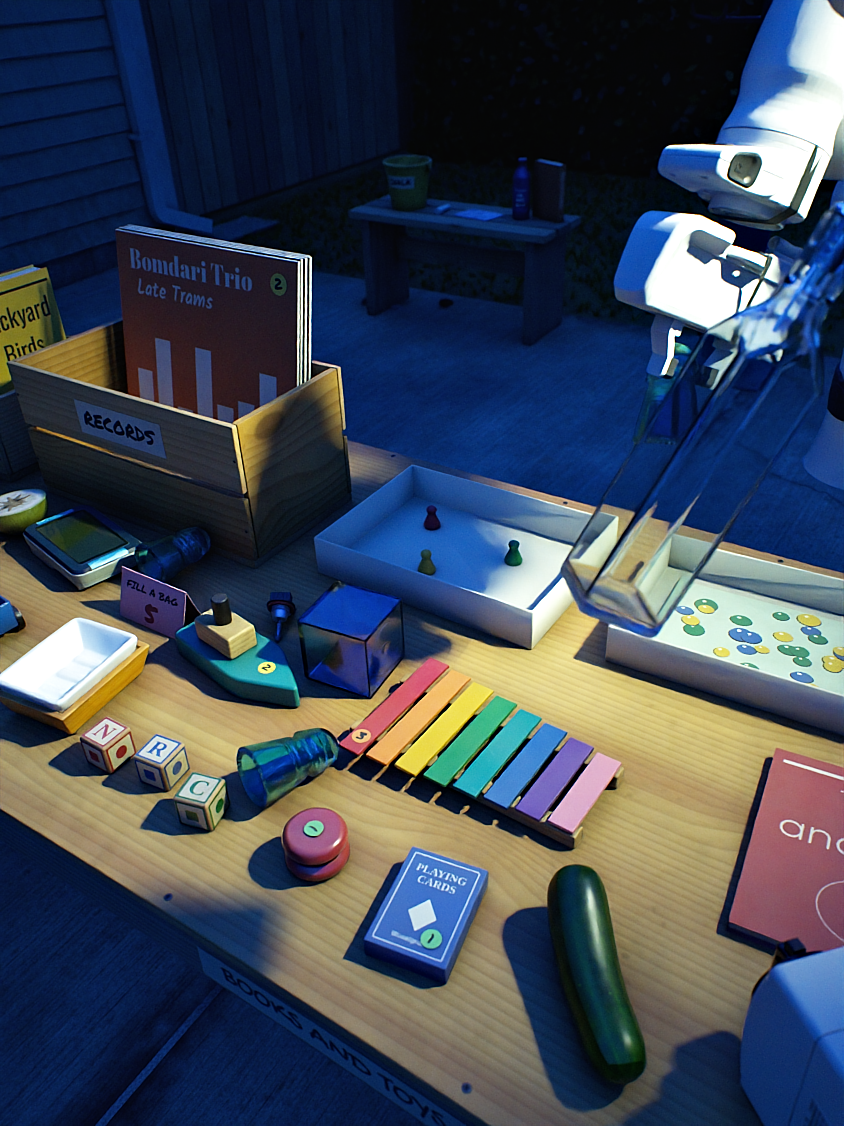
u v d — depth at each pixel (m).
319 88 5.980
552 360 3.578
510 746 0.853
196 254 1.188
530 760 0.838
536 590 1.082
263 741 0.900
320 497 1.213
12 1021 1.472
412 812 0.821
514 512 1.188
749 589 1.065
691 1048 0.645
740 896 0.727
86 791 0.857
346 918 0.736
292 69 5.739
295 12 5.636
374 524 1.207
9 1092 1.385
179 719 0.930
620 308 3.965
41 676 0.952
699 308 0.767
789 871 0.744
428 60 6.395
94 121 4.456
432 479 1.238
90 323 4.108
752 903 0.722
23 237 4.310
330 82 6.042
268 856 0.788
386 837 0.800
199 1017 1.461
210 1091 1.370
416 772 0.832
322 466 1.197
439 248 3.934
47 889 1.667
